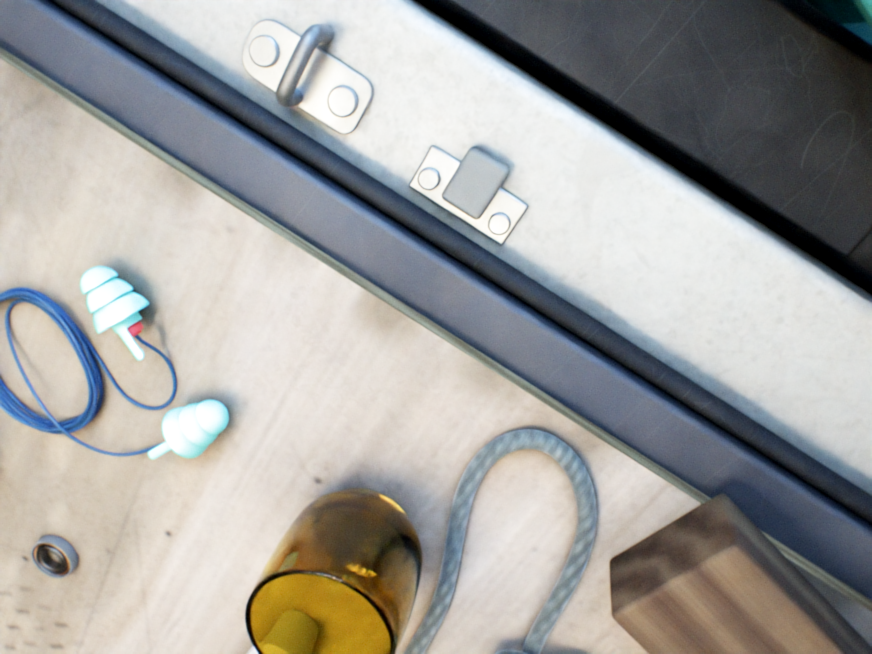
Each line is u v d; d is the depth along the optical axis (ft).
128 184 1.244
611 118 1.290
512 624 1.419
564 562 1.341
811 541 1.267
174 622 1.616
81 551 1.595
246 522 1.466
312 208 1.234
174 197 1.235
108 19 1.212
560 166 1.212
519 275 1.233
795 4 1.163
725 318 1.247
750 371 1.272
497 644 1.445
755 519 1.274
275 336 1.294
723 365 1.278
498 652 1.397
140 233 1.274
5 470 1.554
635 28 1.184
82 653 1.721
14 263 1.353
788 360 1.251
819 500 1.243
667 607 1.154
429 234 1.230
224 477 1.435
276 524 1.451
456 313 1.250
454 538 1.332
